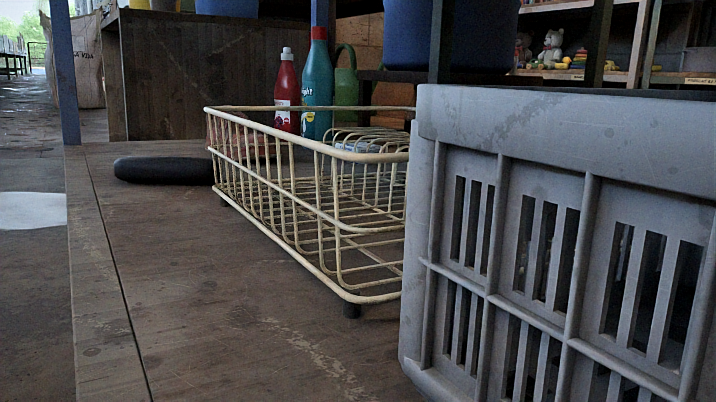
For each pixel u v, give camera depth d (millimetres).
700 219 155
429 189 264
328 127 1175
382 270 483
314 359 330
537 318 208
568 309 191
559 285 205
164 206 673
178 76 1332
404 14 1375
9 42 12084
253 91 1433
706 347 156
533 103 197
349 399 291
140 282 437
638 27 2440
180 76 1334
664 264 165
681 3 2643
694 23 2603
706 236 154
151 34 1281
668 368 168
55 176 2144
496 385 239
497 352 236
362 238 573
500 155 214
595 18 1389
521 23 3550
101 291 417
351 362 328
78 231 562
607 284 185
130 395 288
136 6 1686
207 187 787
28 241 1367
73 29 5017
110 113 1869
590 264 189
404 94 3282
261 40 1412
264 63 1430
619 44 2983
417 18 1350
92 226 581
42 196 1822
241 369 316
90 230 567
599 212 184
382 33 3115
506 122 210
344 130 705
